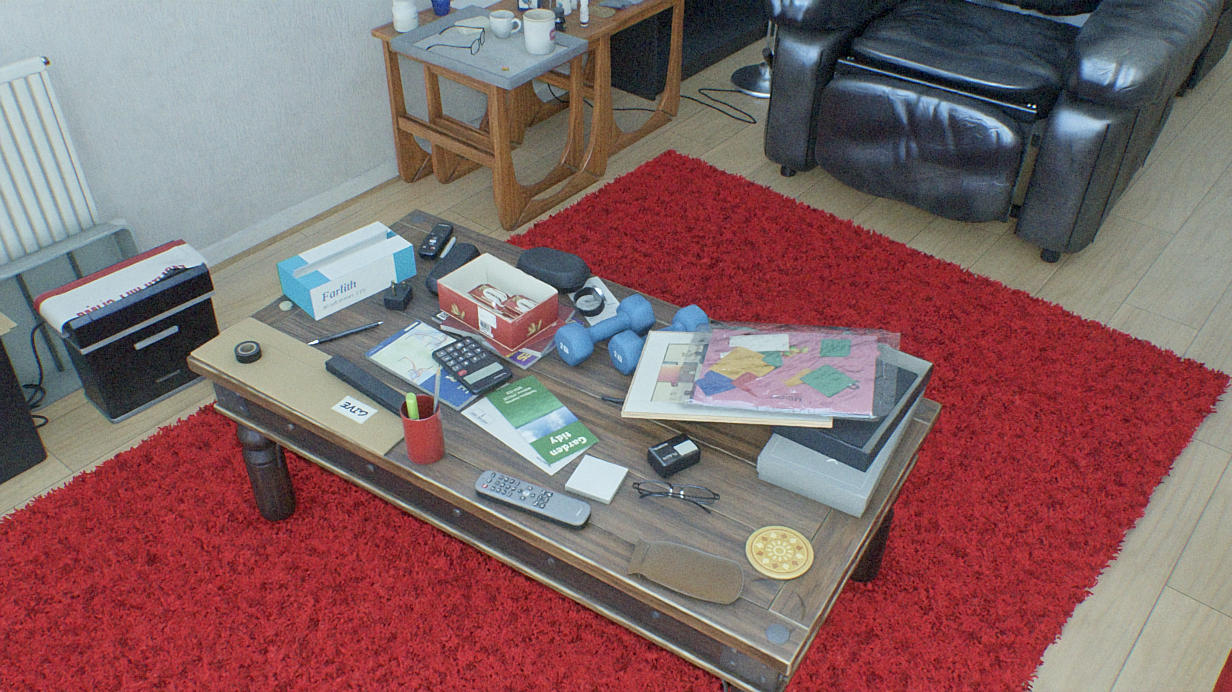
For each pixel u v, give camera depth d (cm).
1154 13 266.4
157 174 265.3
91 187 253.2
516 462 170.0
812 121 311.6
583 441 173.5
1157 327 272.9
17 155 227.8
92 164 251.1
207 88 266.5
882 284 281.8
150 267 236.3
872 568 201.4
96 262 250.9
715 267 287.6
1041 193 278.1
